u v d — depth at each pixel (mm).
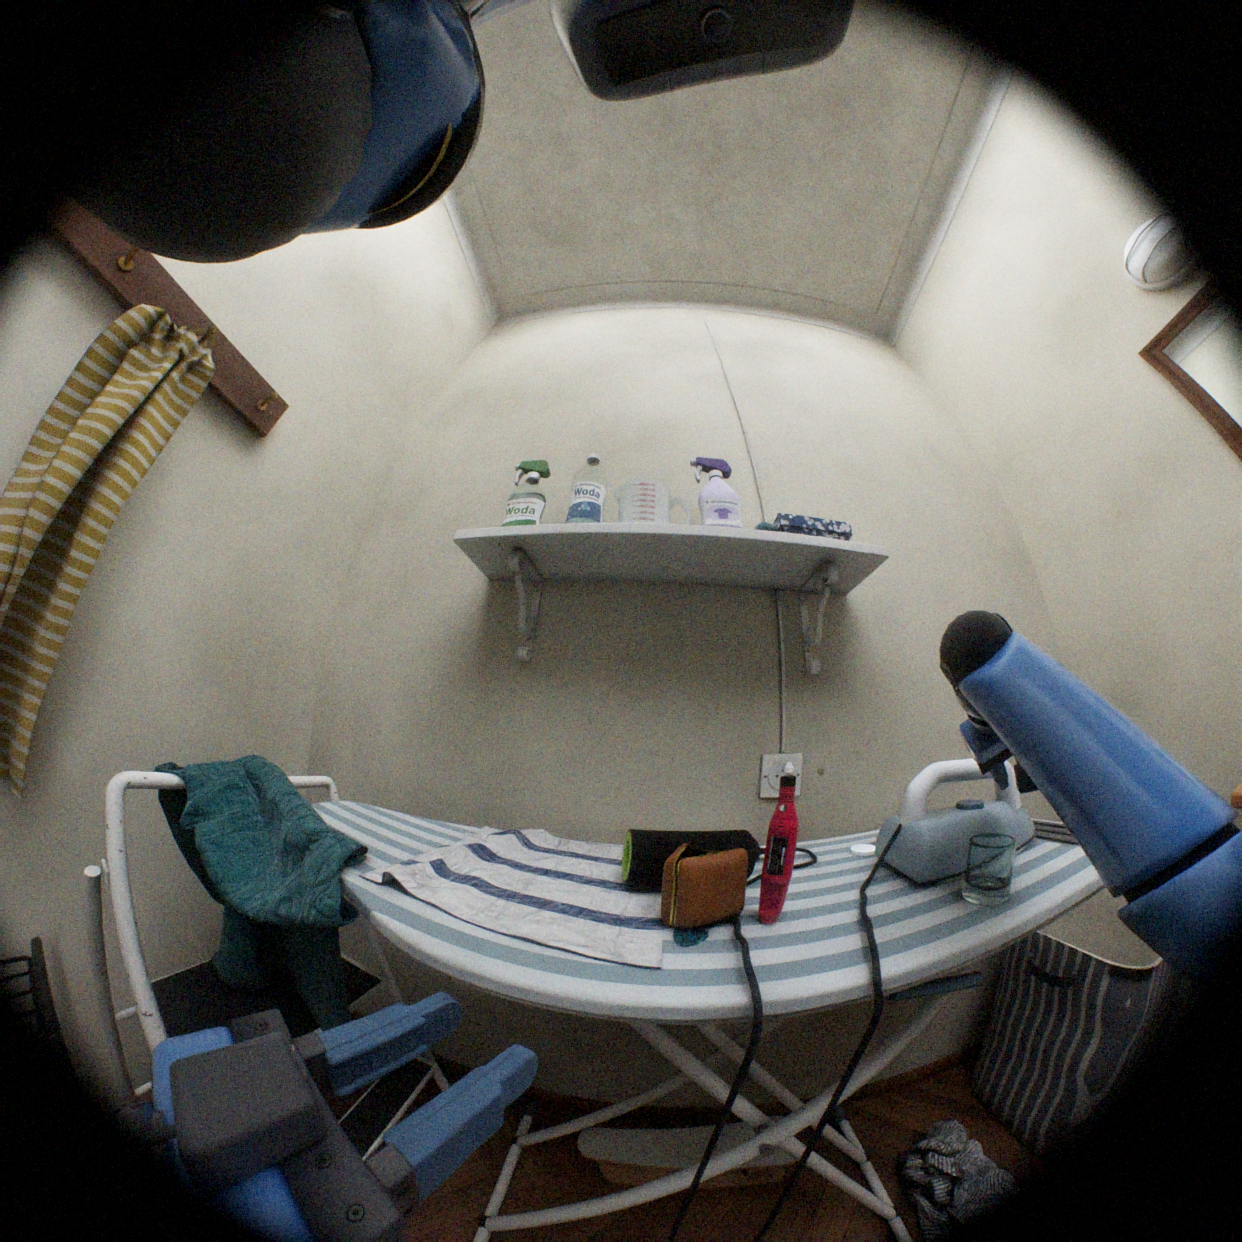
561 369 1011
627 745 593
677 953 185
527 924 218
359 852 257
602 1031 380
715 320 1088
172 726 292
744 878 241
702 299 1141
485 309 1184
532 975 149
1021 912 86
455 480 866
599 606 683
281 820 259
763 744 560
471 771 608
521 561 627
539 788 585
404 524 841
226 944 173
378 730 657
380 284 563
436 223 613
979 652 159
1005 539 592
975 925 104
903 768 489
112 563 177
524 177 554
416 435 998
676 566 608
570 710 625
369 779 622
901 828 259
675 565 605
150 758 234
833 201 465
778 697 582
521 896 273
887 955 120
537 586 710
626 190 627
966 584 579
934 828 220
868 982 104
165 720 279
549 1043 372
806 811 505
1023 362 358
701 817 534
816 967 135
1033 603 515
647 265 1005
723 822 525
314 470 623
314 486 637
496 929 201
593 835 546
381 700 679
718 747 571
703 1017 117
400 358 800
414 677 686
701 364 941
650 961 174
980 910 116
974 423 678
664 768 572
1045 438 391
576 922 233
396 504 879
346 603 787
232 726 436
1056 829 171
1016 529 594
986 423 619
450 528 805
